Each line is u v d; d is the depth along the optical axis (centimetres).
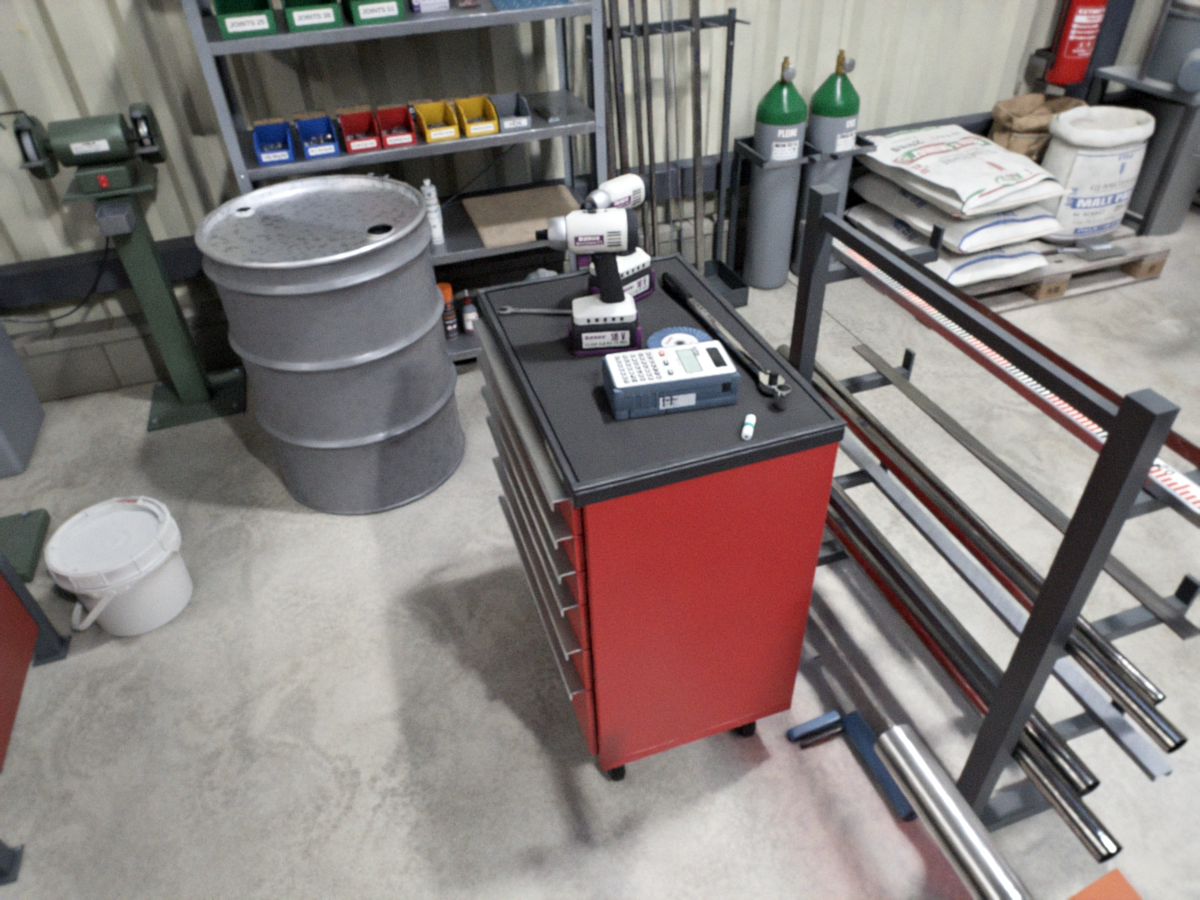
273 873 172.9
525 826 178.8
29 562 242.6
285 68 288.7
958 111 388.1
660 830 177.0
